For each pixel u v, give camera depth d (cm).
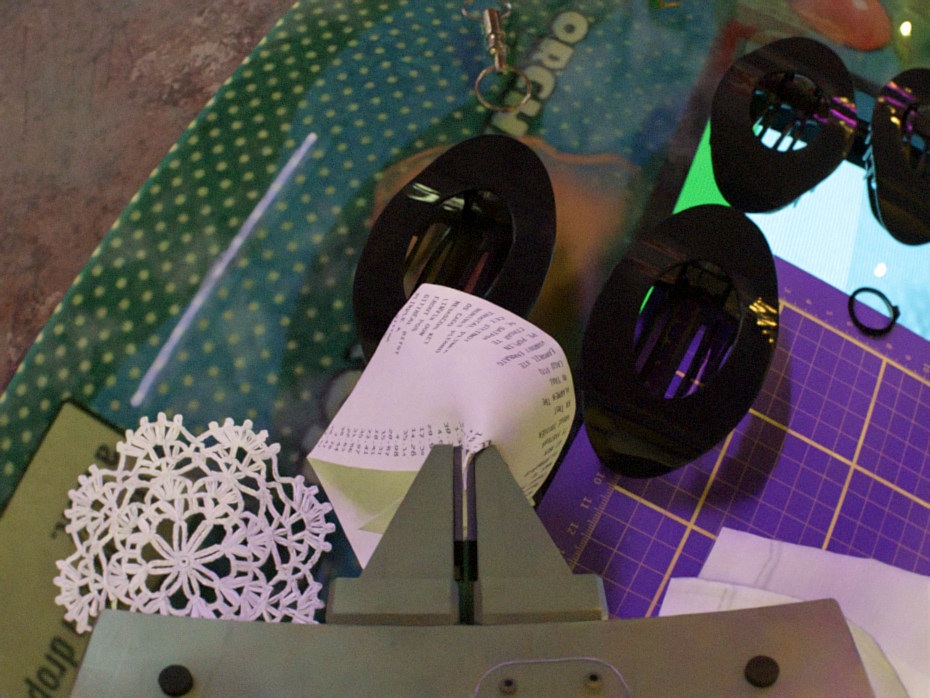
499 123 35.1
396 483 27.3
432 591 14.6
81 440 28.3
